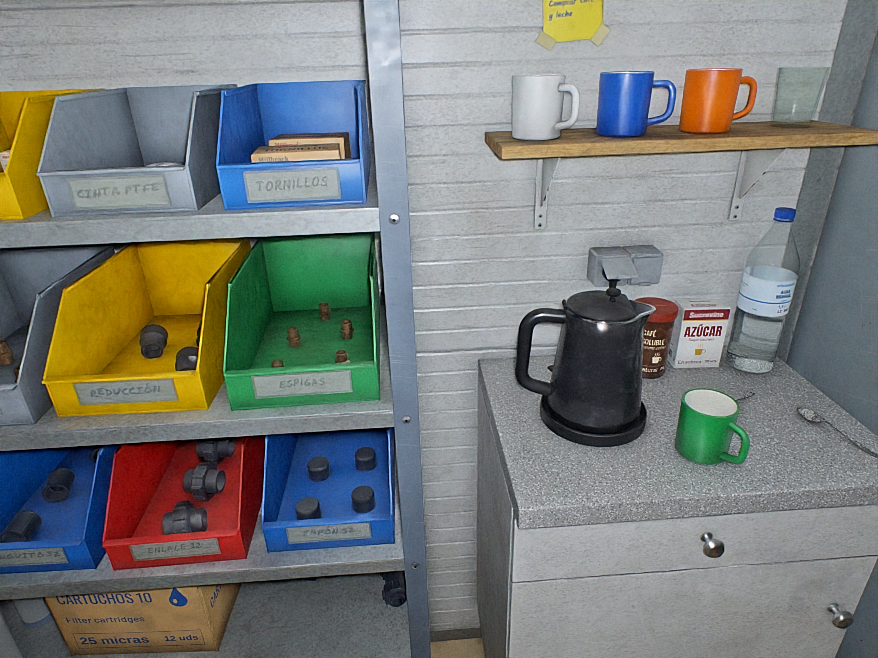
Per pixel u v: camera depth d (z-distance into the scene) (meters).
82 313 0.848
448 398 1.250
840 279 1.090
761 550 0.923
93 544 0.893
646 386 1.093
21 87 0.933
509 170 1.044
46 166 0.646
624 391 0.908
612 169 1.055
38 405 0.781
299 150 0.695
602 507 0.818
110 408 0.783
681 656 1.029
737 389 1.074
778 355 1.256
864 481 0.842
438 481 1.352
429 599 1.525
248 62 0.939
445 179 1.043
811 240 1.142
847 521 0.907
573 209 1.083
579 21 0.943
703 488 0.838
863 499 0.846
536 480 0.863
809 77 1.007
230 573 0.891
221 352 0.855
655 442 0.938
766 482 0.845
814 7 0.959
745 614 0.990
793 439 0.935
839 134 0.875
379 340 0.941
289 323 1.031
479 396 1.217
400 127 0.616
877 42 0.978
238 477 1.078
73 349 0.822
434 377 1.225
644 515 0.831
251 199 0.661
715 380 1.105
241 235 0.660
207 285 0.814
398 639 1.120
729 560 0.928
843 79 1.011
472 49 0.952
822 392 1.154
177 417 0.777
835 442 0.925
